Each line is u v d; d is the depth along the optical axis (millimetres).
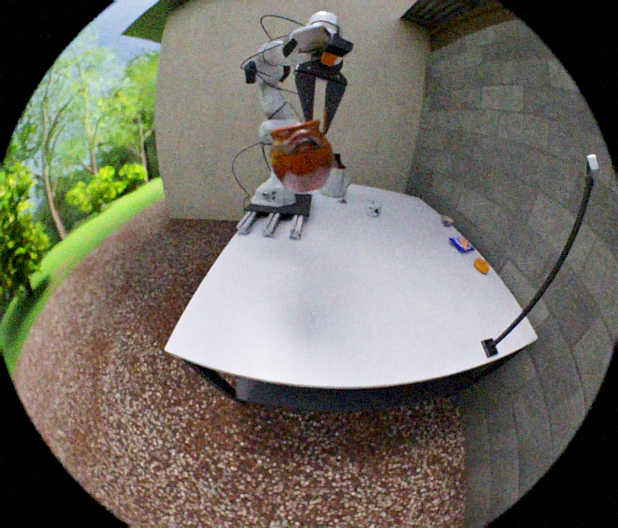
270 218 731
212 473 376
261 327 388
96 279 1151
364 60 1077
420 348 355
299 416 717
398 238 777
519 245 504
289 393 642
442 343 360
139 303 1099
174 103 1328
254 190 2069
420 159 1515
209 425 594
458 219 1031
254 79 506
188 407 640
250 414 695
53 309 587
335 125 1577
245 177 1973
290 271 547
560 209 218
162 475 245
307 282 515
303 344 364
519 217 494
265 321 402
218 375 475
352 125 1558
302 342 368
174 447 422
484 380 552
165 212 2516
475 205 845
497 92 359
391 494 305
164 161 1794
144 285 1258
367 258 631
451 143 994
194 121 1520
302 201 898
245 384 648
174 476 276
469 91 592
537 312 344
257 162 1863
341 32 194
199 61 1027
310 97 261
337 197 1148
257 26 815
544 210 320
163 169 1863
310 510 275
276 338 370
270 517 220
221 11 556
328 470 475
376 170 1827
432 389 622
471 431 440
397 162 1737
